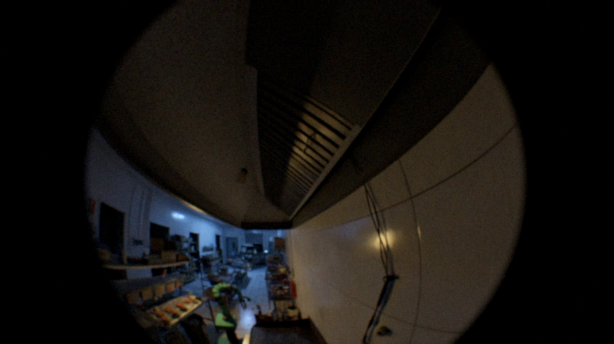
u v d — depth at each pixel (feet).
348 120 1.290
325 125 1.558
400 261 0.854
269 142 2.591
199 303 3.333
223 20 0.613
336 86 1.089
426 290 0.499
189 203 1.732
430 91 0.559
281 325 3.013
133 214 4.607
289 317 4.583
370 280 1.164
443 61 0.332
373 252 1.226
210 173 2.459
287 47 0.987
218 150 2.363
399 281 0.791
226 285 4.421
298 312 5.135
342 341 1.219
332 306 1.909
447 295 0.306
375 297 1.002
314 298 2.988
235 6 0.511
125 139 0.437
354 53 0.746
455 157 0.484
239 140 2.893
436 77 0.459
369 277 1.194
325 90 1.190
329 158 1.890
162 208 9.053
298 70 1.165
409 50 0.461
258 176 4.699
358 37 0.610
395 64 0.622
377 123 1.220
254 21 0.791
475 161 0.337
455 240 0.428
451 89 0.329
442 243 0.522
